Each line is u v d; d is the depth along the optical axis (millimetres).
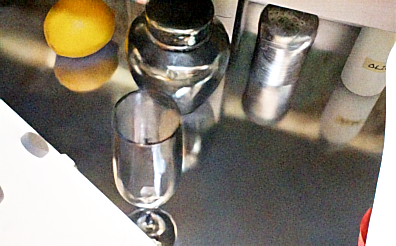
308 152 644
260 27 645
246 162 629
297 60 661
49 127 637
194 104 616
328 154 644
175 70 560
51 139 628
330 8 378
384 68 652
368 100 697
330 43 750
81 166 610
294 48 635
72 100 662
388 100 285
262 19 641
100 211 111
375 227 294
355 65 671
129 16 751
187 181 609
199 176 614
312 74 715
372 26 381
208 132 650
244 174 620
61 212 98
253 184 613
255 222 586
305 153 643
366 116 682
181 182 608
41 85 671
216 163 625
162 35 549
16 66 685
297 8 386
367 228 353
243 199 601
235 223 584
